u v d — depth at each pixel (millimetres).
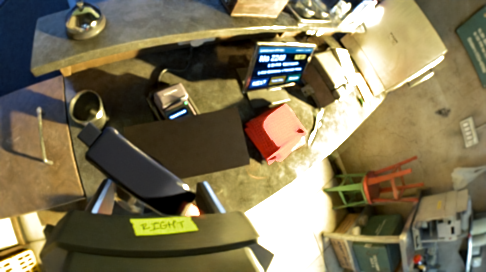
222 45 661
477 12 327
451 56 611
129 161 116
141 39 329
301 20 532
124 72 503
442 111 745
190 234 72
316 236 1379
